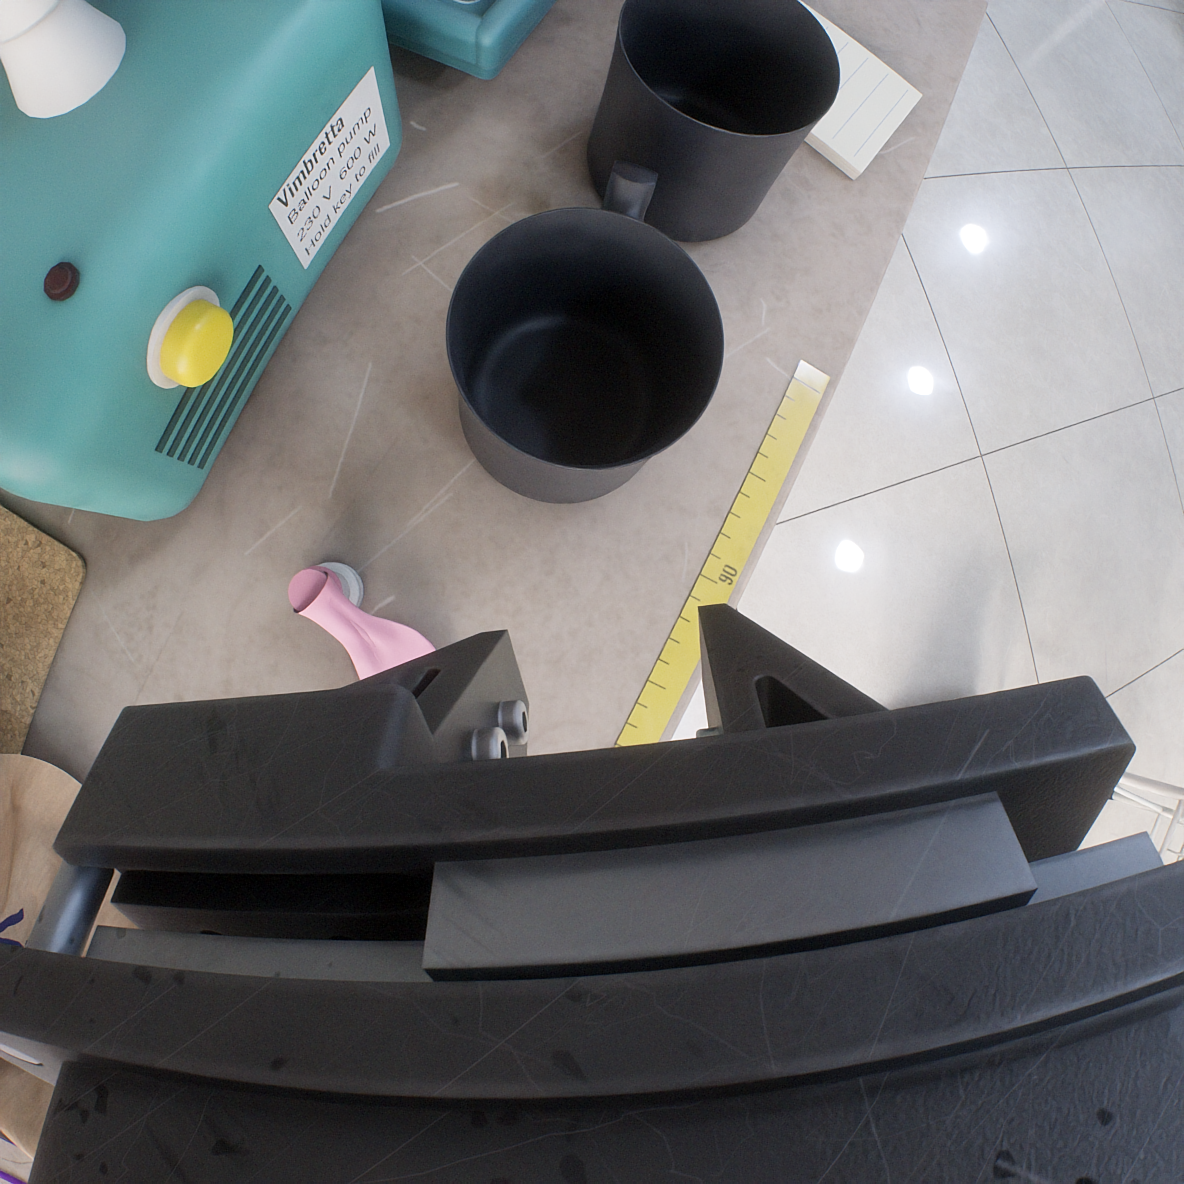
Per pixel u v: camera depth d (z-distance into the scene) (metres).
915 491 1.295
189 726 0.058
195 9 0.155
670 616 0.305
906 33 0.328
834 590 1.269
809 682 0.087
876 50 0.324
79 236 0.152
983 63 1.349
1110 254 1.389
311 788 0.051
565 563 0.298
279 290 0.234
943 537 1.303
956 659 1.306
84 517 0.269
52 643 0.263
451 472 0.292
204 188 0.165
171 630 0.275
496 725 0.089
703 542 0.307
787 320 0.313
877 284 0.321
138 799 0.052
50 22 0.125
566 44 0.300
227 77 0.158
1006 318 1.334
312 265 0.248
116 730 0.058
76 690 0.268
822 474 1.267
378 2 0.183
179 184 0.160
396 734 0.056
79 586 0.266
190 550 0.276
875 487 1.283
